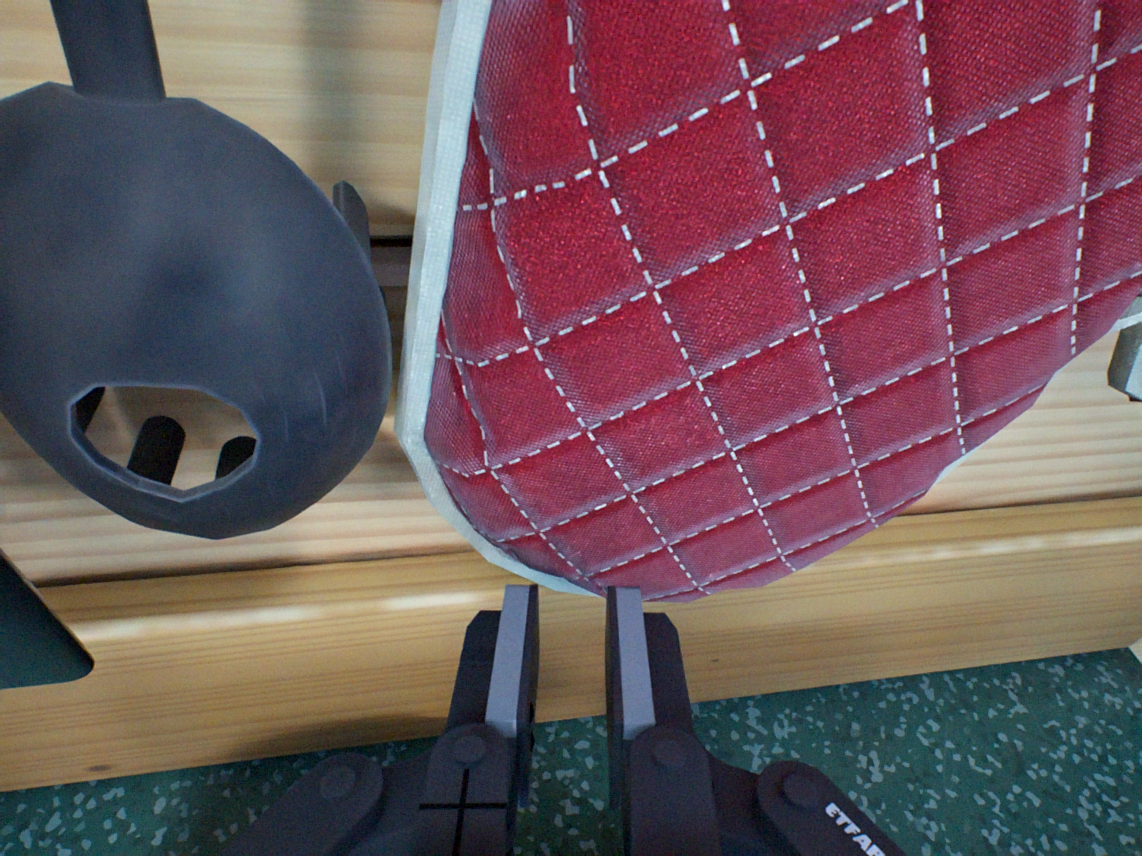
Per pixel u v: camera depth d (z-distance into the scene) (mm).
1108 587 263
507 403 121
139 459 136
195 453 170
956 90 93
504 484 135
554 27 85
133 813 232
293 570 199
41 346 88
